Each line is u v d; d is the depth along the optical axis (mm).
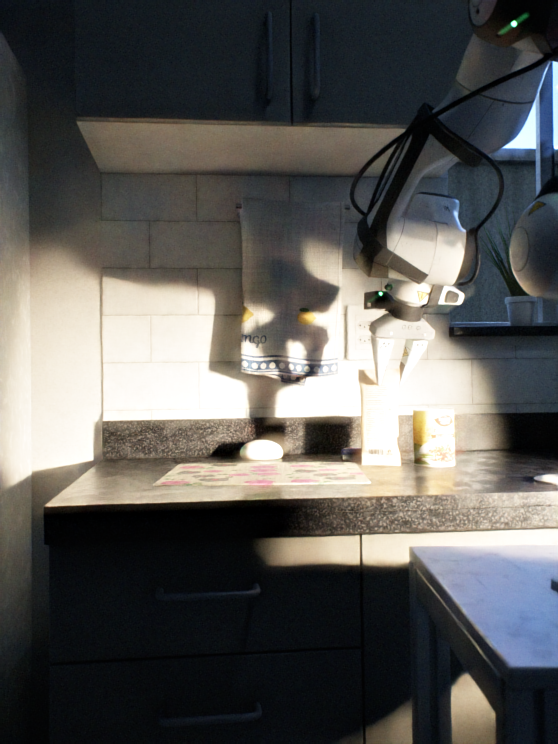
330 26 1282
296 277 1514
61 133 1554
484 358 1635
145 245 1563
